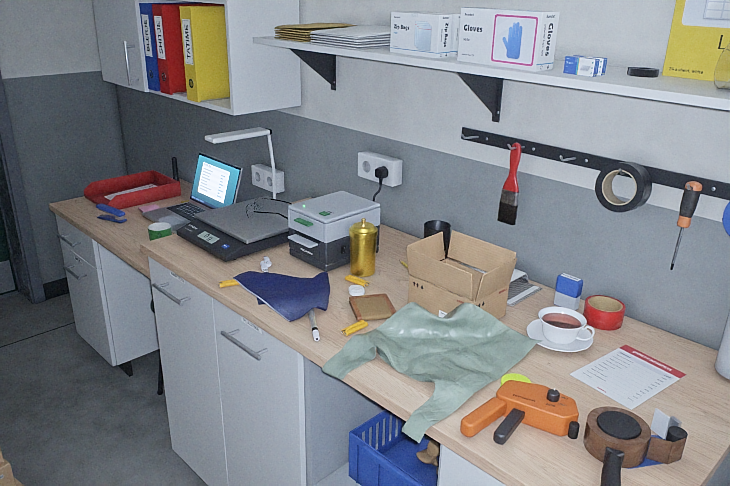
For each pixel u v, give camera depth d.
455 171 1.879
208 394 1.935
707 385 1.326
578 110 1.552
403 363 1.375
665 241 1.481
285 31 1.899
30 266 3.359
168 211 2.647
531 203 1.718
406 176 2.029
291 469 1.676
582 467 1.094
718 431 1.189
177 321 1.960
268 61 2.163
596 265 1.626
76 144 3.356
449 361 1.383
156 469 2.309
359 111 2.106
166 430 2.508
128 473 2.287
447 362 1.378
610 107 1.492
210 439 2.015
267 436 1.726
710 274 1.426
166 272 1.924
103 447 2.410
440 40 1.531
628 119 1.469
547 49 1.353
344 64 2.099
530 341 1.432
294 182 2.470
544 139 1.640
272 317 1.555
